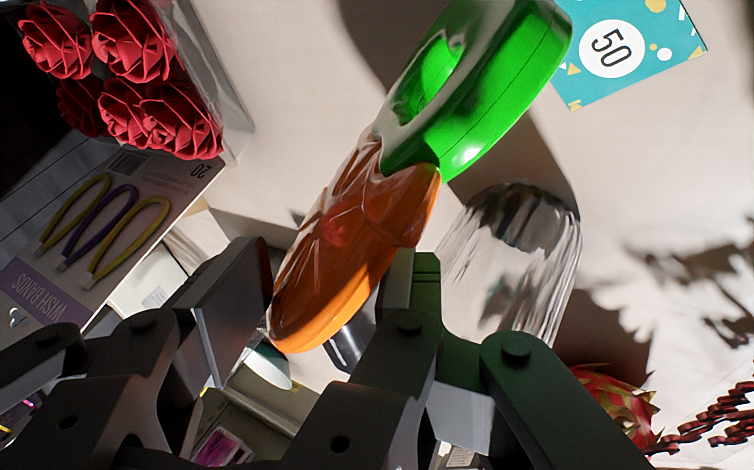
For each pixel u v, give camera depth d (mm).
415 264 116
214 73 301
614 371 296
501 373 73
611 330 271
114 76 373
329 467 54
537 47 87
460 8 123
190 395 95
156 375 79
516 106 90
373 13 210
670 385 277
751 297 206
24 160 386
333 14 221
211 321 101
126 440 69
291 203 364
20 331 310
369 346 80
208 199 439
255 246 125
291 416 1362
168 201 360
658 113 175
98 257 333
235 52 276
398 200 94
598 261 240
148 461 63
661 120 176
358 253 99
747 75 149
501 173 233
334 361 389
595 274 248
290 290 126
